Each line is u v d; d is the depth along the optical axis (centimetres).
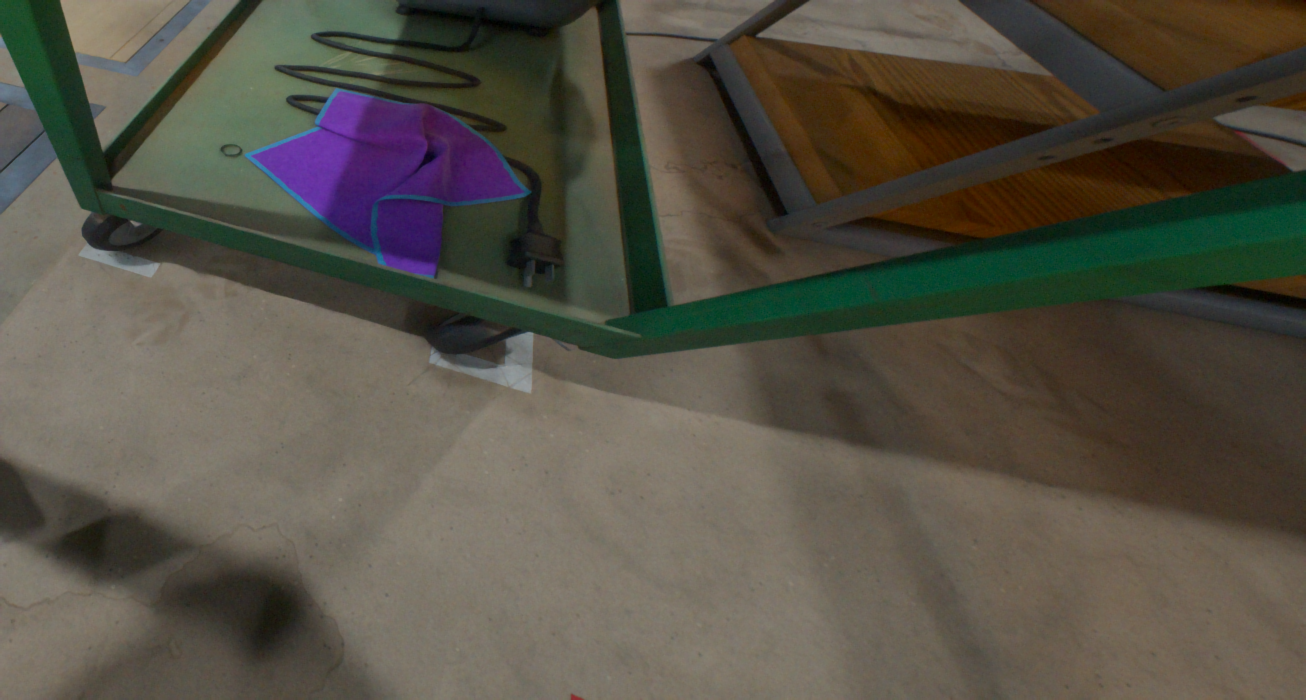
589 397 39.0
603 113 44.1
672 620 30.1
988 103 55.0
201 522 33.4
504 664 28.7
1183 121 30.0
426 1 52.6
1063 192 46.0
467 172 38.9
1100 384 39.8
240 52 50.7
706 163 56.9
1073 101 55.3
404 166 37.1
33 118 62.0
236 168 39.4
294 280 46.2
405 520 33.5
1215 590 31.1
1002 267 15.5
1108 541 32.8
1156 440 37.0
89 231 41.4
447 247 34.2
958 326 43.2
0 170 55.8
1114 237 13.7
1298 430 37.5
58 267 47.1
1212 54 30.0
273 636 29.5
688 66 70.1
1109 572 31.7
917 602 30.7
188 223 34.5
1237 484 35.1
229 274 46.6
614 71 47.0
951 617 30.2
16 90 65.9
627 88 43.6
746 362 41.0
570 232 35.1
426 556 32.2
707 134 60.3
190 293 45.2
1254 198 12.0
